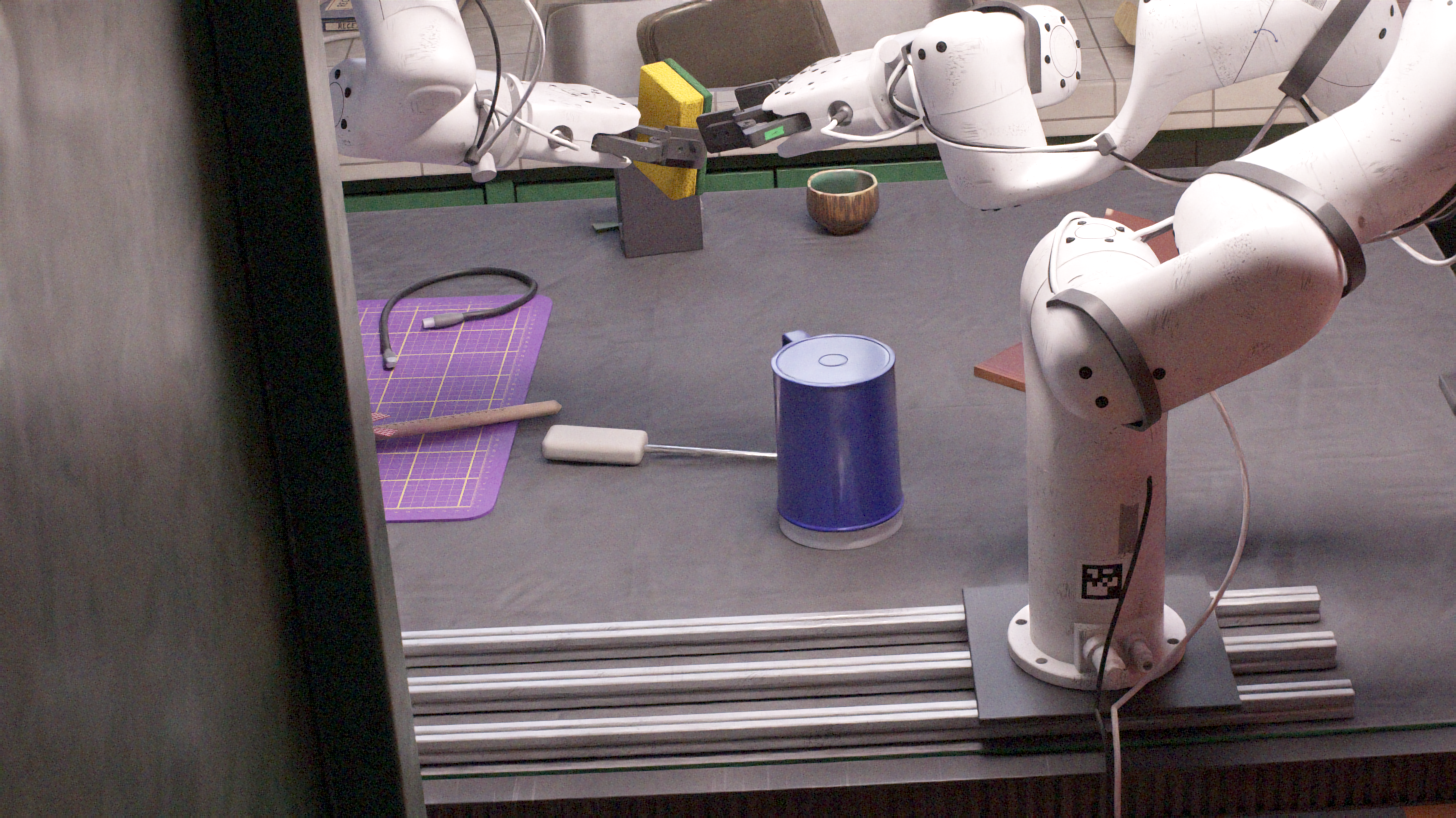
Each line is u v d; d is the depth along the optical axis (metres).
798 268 2.610
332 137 0.574
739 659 1.962
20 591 0.364
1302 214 1.669
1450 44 1.693
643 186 2.629
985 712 1.828
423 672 1.973
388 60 1.937
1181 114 2.978
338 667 0.602
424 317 2.553
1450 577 1.999
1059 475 1.800
